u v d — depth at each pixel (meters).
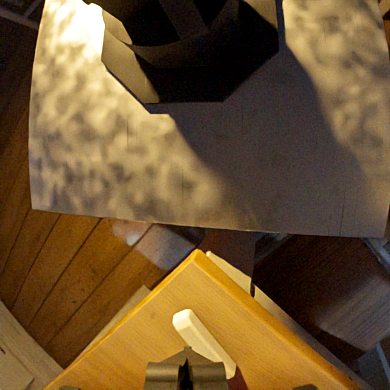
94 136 0.324
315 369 0.259
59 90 0.323
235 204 0.302
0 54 1.125
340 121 0.257
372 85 0.238
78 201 0.348
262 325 0.261
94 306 1.272
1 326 1.378
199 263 0.265
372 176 0.260
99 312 1.273
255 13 0.243
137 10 0.194
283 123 0.273
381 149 0.251
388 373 0.489
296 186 0.283
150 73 0.283
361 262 0.505
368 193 0.265
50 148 0.343
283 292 0.558
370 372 0.531
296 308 0.558
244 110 0.279
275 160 0.283
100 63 0.302
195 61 0.252
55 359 1.502
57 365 1.496
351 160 0.263
